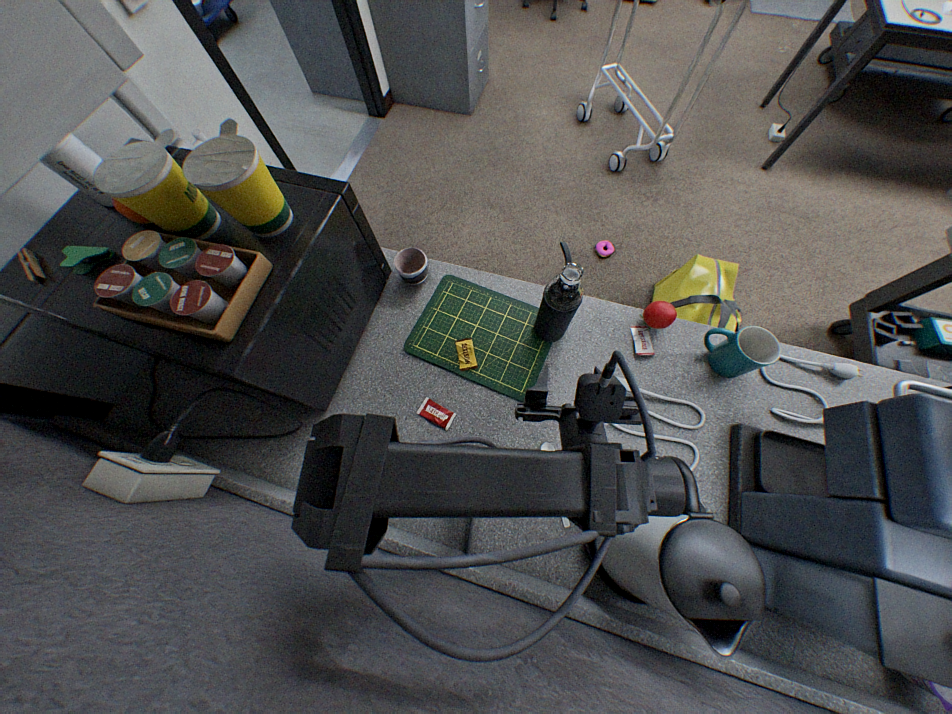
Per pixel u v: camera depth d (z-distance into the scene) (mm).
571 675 316
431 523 585
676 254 1854
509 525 580
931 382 653
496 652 234
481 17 2045
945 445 326
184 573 279
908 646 322
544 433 637
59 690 153
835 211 1939
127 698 160
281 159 1613
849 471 395
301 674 212
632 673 359
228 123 426
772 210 1953
